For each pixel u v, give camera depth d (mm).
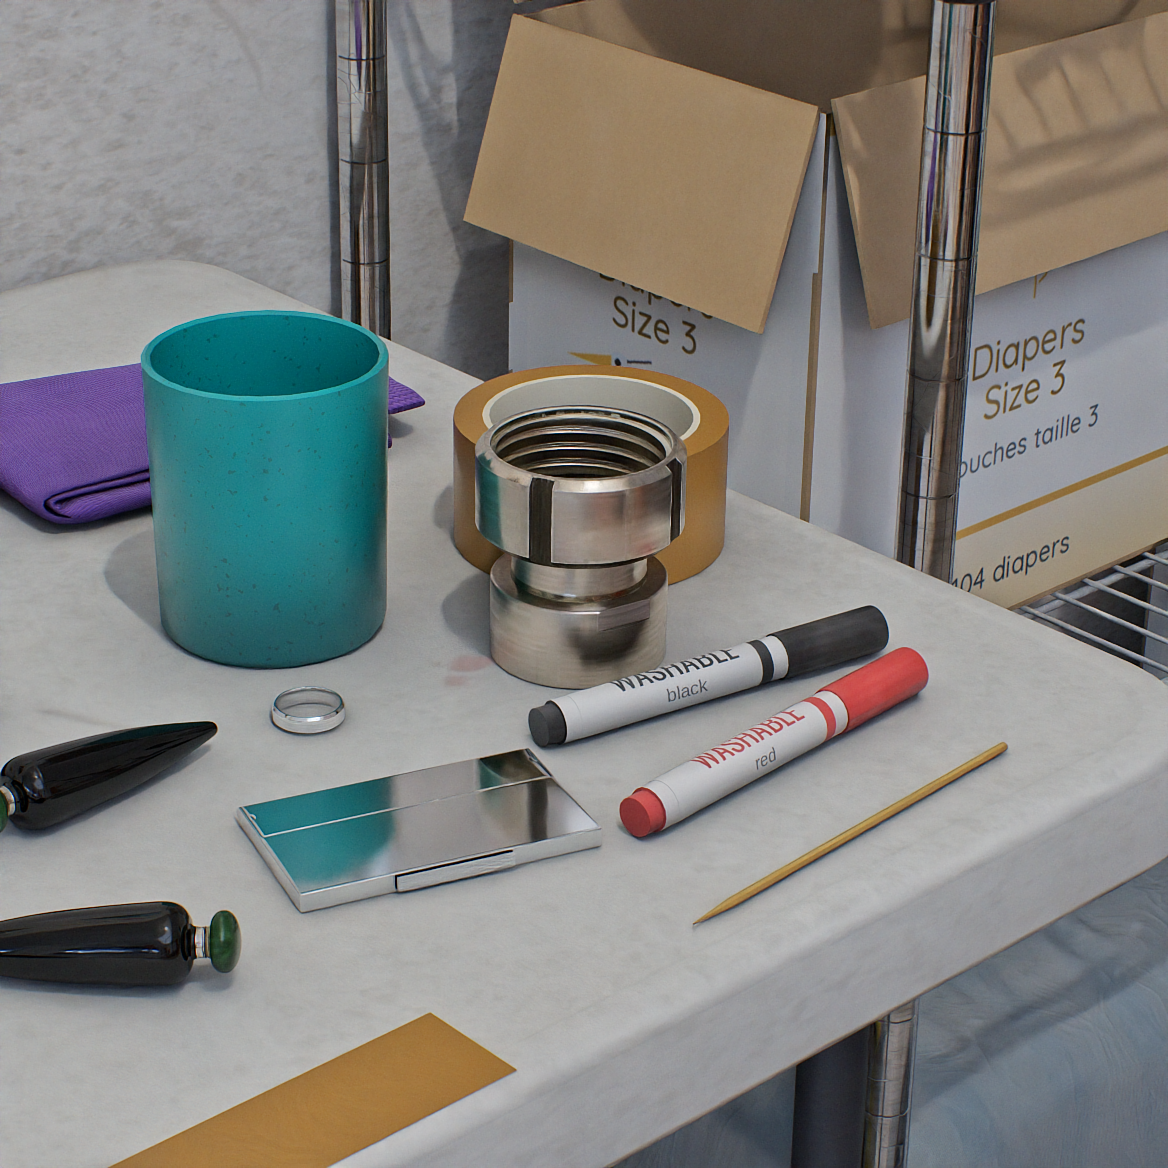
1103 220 1344
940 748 950
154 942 805
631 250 1307
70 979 812
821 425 1299
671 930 850
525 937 845
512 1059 789
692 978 825
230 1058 789
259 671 991
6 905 856
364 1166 750
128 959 806
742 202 1261
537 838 882
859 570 1070
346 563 985
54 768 885
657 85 1296
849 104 1237
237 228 1425
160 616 1027
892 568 1069
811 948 849
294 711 966
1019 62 1304
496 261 1550
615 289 1365
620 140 1311
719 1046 832
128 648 1004
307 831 884
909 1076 1328
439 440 1172
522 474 952
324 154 1446
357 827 886
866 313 1295
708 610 1038
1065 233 1328
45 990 817
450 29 1475
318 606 984
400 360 1247
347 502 975
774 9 1479
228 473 958
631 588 982
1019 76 1304
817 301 1269
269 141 1420
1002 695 984
